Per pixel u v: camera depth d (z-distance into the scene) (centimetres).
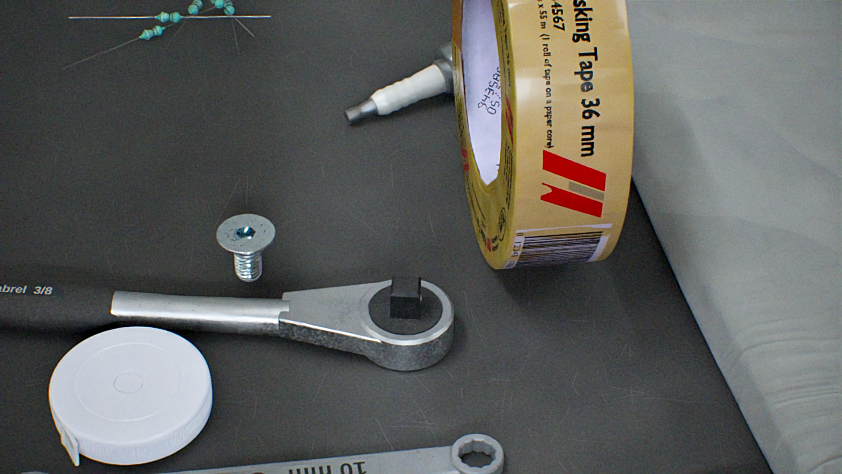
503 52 46.2
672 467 46.9
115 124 59.8
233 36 64.5
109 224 55.2
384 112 59.8
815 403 45.5
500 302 52.4
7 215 55.5
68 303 50.2
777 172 54.0
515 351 50.6
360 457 46.5
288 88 61.7
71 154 58.3
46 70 62.6
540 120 45.1
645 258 54.2
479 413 48.5
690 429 48.1
